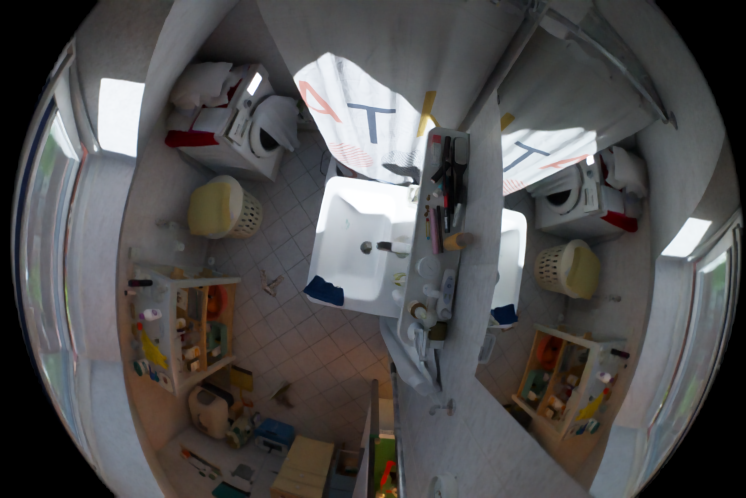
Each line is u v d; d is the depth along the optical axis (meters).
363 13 0.325
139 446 0.213
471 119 0.619
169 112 0.968
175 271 1.296
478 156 0.527
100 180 0.505
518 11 0.218
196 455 0.838
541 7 0.177
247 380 1.636
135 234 0.926
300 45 0.433
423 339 0.436
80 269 0.408
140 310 0.879
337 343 1.697
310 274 0.918
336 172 1.509
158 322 0.876
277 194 1.832
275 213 1.813
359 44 0.427
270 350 1.682
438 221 0.582
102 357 0.448
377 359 1.683
